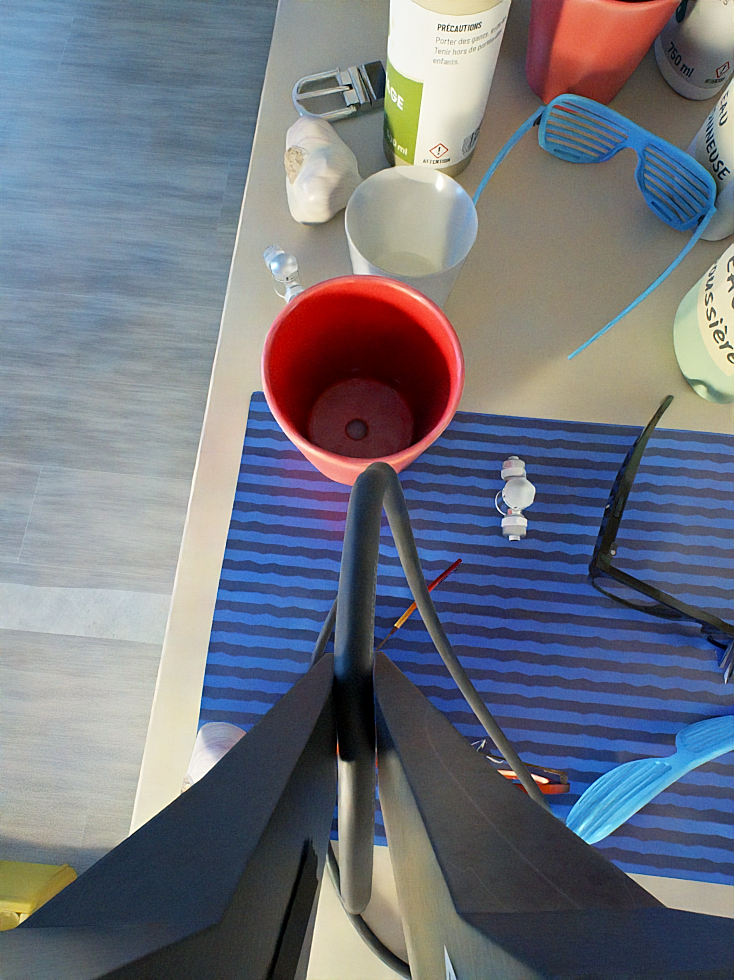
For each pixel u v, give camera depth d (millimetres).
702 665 372
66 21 1543
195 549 387
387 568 385
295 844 71
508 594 382
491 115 482
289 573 383
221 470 401
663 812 350
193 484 400
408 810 68
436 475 402
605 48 418
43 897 916
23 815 1062
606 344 430
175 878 53
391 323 356
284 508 394
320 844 84
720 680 370
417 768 69
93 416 1261
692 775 355
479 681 367
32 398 1269
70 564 1179
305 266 443
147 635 1145
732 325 365
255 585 381
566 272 445
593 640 375
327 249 447
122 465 1234
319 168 405
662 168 471
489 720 293
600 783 346
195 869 54
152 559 1184
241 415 412
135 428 1255
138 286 1344
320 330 357
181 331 1316
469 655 371
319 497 396
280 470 401
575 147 475
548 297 439
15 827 1057
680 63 472
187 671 367
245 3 1568
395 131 429
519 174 468
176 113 1471
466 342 429
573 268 446
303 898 73
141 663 1132
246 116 1472
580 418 415
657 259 449
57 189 1408
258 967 58
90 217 1389
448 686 366
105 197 1404
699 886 341
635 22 398
